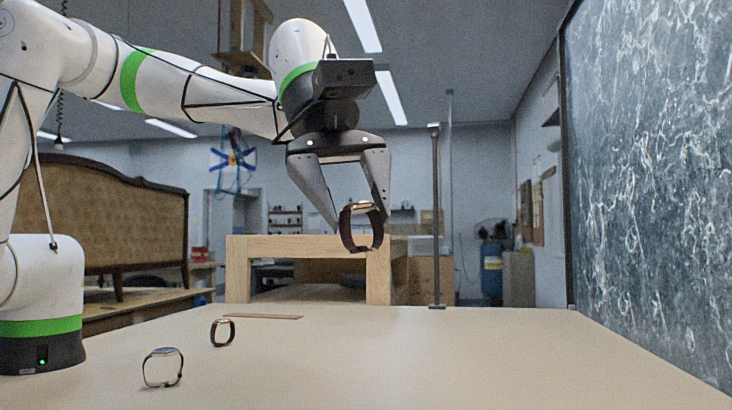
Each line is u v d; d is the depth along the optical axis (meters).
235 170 8.724
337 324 1.357
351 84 0.551
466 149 8.115
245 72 3.684
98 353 1.026
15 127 0.747
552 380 0.816
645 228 1.025
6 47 0.719
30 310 0.882
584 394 0.743
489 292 7.424
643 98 1.025
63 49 0.771
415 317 1.470
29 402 0.719
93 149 9.235
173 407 0.694
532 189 6.002
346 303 1.884
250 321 1.413
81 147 9.279
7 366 0.863
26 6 0.724
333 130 0.633
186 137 8.945
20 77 0.732
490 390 0.764
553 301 4.976
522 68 5.397
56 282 0.903
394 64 5.253
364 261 2.810
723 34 0.731
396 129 8.329
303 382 0.812
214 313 1.568
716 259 0.759
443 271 2.734
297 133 0.665
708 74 0.773
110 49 0.853
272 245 1.863
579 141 1.510
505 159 8.002
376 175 0.603
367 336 1.189
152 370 0.891
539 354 0.998
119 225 2.940
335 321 1.406
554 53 4.748
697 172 0.812
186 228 3.661
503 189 7.972
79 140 9.195
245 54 3.458
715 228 0.761
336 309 1.643
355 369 0.891
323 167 8.487
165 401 0.720
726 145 0.728
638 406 0.689
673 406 0.688
